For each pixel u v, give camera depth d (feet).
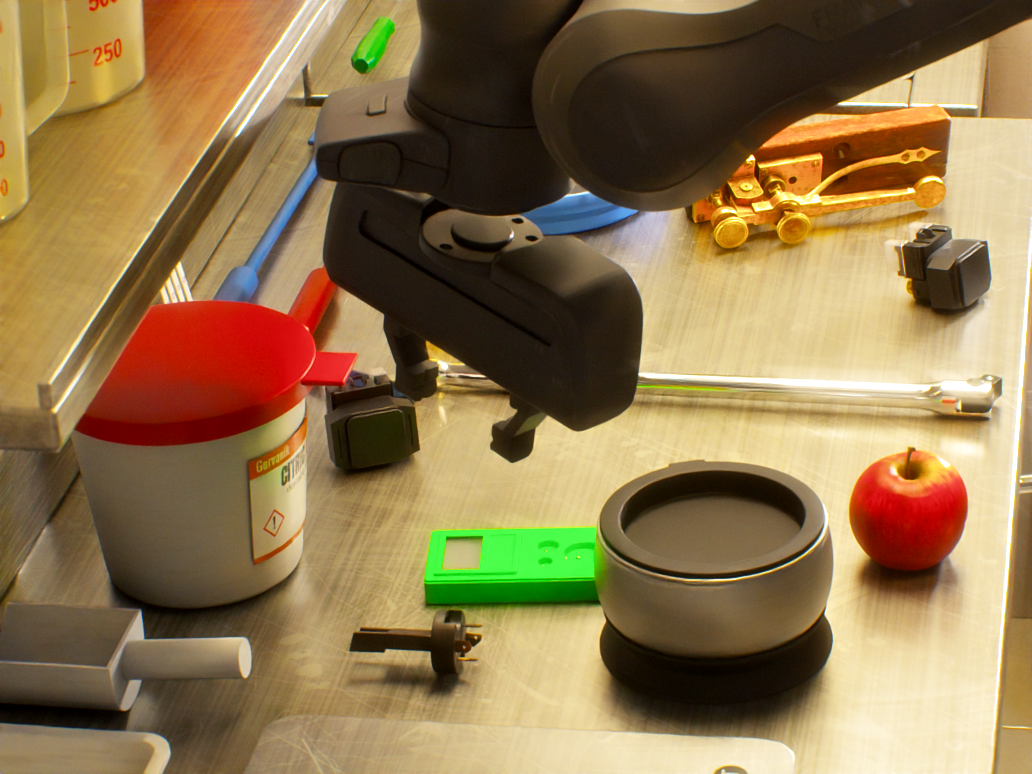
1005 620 5.542
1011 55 9.827
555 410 4.960
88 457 5.623
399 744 5.144
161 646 5.383
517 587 5.678
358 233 5.197
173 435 5.474
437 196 4.885
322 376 5.603
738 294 6.801
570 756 5.084
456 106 4.796
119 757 5.072
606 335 4.880
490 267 4.970
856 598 5.636
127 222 4.428
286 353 5.684
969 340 6.538
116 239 4.377
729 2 4.398
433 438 6.284
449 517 5.991
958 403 6.244
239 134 4.726
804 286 6.818
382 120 4.886
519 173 4.844
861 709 5.308
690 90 4.399
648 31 4.401
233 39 5.072
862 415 6.265
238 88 4.765
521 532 5.824
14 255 4.350
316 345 6.696
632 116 4.415
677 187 4.486
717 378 6.322
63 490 6.143
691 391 6.331
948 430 6.187
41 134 4.752
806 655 5.431
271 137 7.622
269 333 5.763
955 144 7.482
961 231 7.031
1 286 4.259
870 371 6.436
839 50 4.369
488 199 4.860
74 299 4.206
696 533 5.450
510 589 5.681
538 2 4.694
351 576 5.812
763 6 4.363
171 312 5.870
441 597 5.697
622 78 4.404
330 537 5.948
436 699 5.417
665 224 7.155
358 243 5.205
